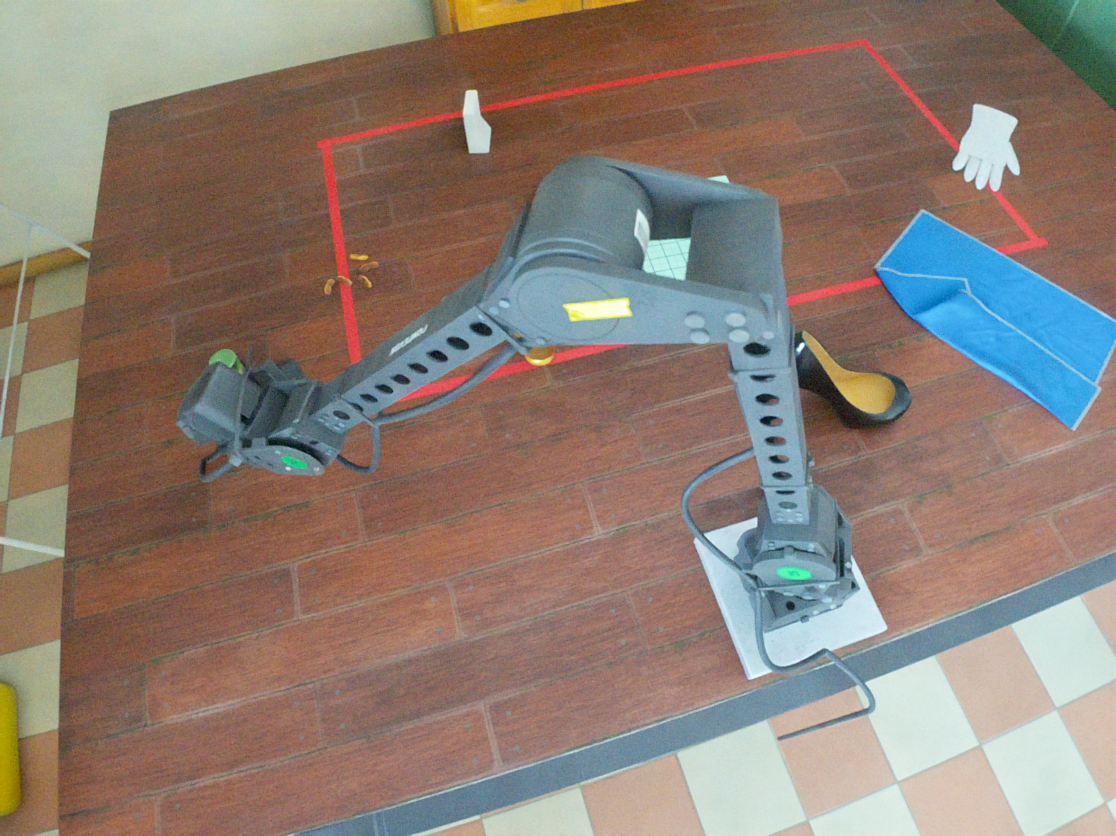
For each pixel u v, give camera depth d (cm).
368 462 87.4
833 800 129.0
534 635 76.4
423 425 90.0
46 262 199.2
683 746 70.6
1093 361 93.3
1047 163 114.5
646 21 136.2
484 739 71.0
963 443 87.3
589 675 74.2
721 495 84.4
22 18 144.1
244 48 168.7
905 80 126.2
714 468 59.7
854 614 75.0
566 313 36.1
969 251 103.8
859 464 86.1
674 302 33.5
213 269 104.5
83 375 95.0
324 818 67.3
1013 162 113.3
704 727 71.5
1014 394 90.9
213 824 66.9
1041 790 127.9
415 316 99.0
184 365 95.5
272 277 103.3
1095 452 86.3
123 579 80.0
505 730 71.5
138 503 85.0
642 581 79.3
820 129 118.6
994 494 83.7
